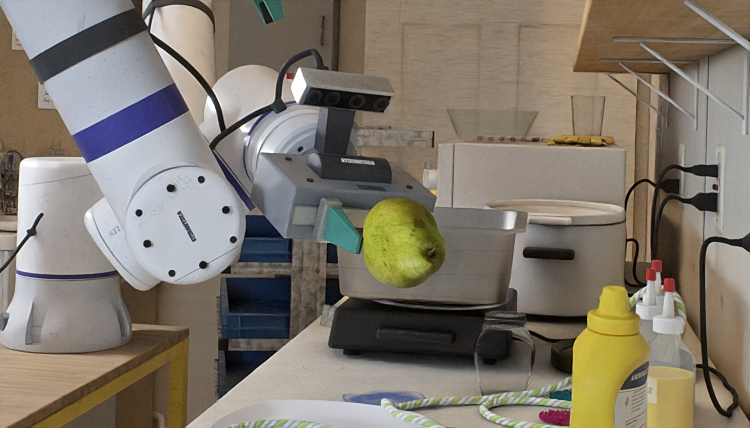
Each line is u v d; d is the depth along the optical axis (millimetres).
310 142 1026
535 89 3544
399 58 3599
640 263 2544
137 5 3607
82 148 942
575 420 858
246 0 3753
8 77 3404
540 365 1471
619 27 1285
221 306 2998
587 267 1769
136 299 3655
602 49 1705
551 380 1389
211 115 1154
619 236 1819
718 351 1612
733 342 1479
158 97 936
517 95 3554
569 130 3530
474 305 1504
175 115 944
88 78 916
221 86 1158
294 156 996
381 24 3607
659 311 1199
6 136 3403
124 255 1059
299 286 2694
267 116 1062
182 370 1872
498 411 1236
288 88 1116
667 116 2463
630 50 1709
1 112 3406
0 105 3407
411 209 875
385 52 3604
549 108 3538
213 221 927
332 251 2760
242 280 3298
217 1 3870
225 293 3016
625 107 3506
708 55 1778
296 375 1375
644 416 888
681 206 2123
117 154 924
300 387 1317
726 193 1579
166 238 919
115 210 950
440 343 1441
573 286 1763
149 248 916
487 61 3563
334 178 959
